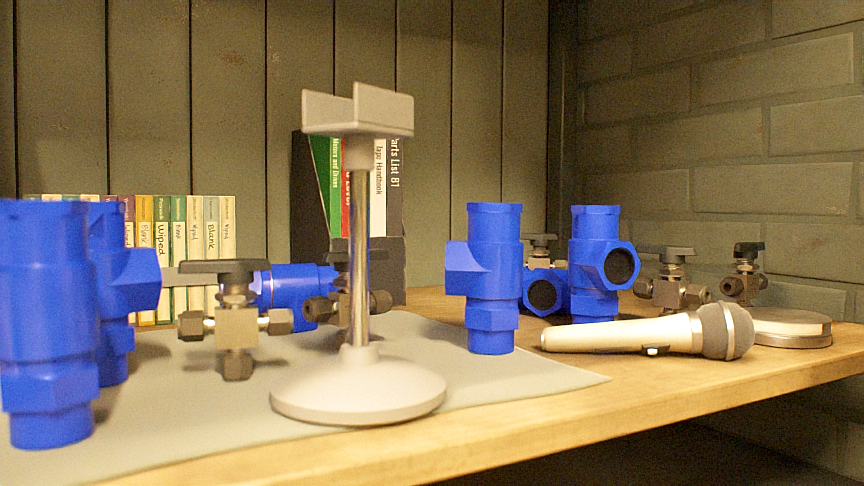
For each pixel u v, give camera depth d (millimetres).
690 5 882
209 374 448
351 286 385
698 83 875
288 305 591
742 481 698
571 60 1026
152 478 278
